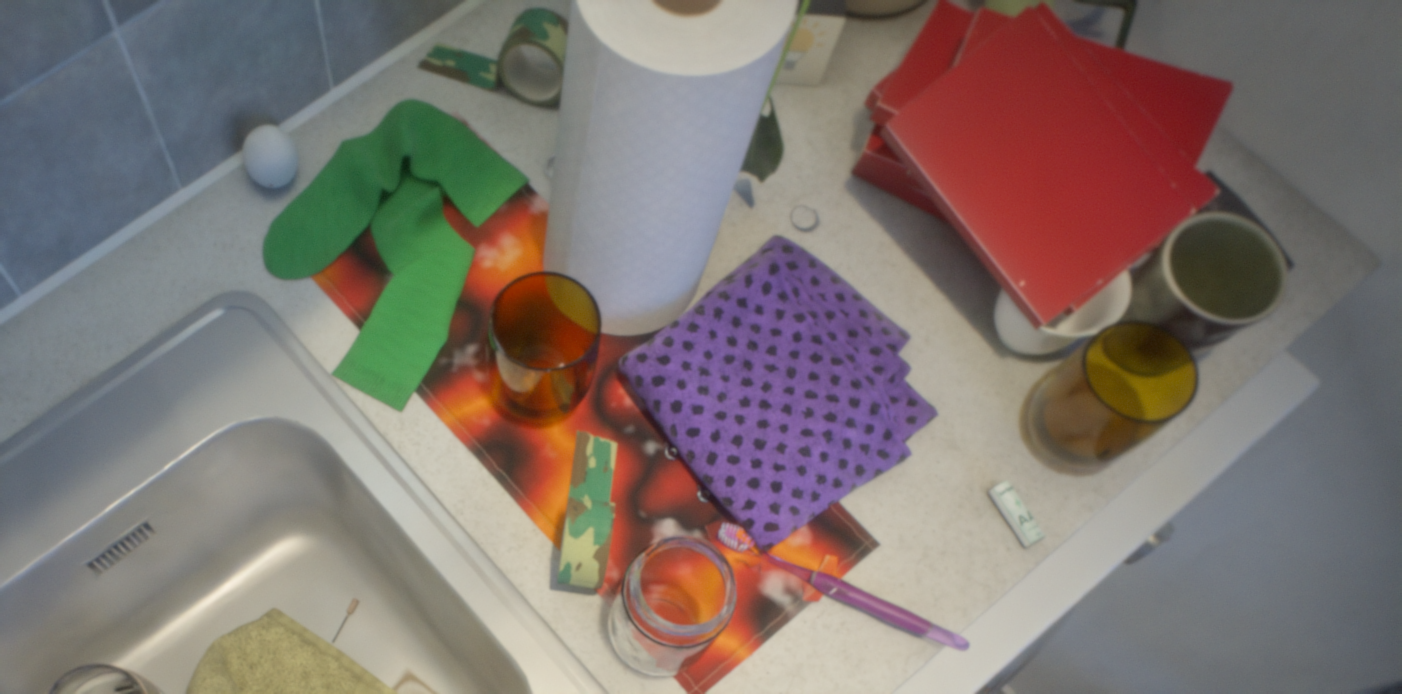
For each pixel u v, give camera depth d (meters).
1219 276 0.696
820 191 0.777
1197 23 0.760
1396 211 0.734
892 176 0.756
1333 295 0.752
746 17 0.532
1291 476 0.932
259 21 0.701
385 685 0.850
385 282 0.757
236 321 0.749
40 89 0.633
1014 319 0.700
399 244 0.753
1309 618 1.013
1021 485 0.715
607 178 0.605
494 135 0.791
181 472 0.730
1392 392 0.815
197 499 0.771
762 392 0.697
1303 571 0.985
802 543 0.704
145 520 0.746
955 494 0.714
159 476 0.719
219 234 0.769
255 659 0.853
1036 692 1.463
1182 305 0.650
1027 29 0.653
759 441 0.688
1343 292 0.753
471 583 0.697
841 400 0.696
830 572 0.695
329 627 0.869
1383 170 0.725
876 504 0.712
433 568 0.701
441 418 0.729
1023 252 0.663
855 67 0.806
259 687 0.854
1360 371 0.824
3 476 0.718
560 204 0.665
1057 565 0.776
